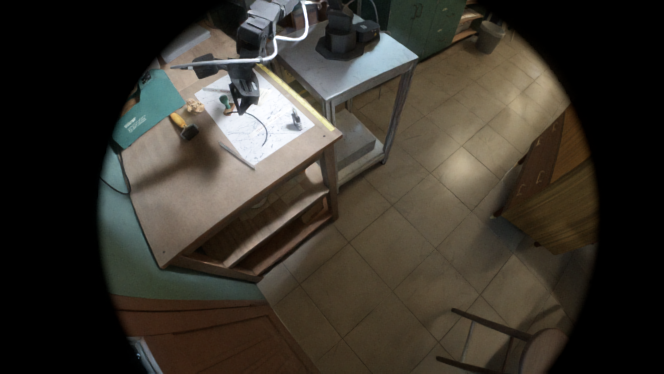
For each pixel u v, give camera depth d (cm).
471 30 220.6
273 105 76.1
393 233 144.3
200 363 47.5
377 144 150.0
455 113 181.8
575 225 95.1
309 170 105.2
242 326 82.2
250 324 89.7
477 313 127.9
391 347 121.3
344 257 138.3
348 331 124.0
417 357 119.5
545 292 132.0
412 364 118.2
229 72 43.2
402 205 151.2
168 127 73.0
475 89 194.1
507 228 147.0
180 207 62.4
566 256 140.5
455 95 189.7
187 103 70.6
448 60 208.1
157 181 65.3
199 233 59.8
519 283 134.1
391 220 147.3
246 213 96.9
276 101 76.8
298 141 70.9
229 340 67.2
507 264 138.4
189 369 41.7
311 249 139.7
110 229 45.7
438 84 194.0
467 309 128.9
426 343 122.2
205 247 91.5
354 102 182.6
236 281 106.8
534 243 138.2
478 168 163.1
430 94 188.8
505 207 128.9
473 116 181.6
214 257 90.1
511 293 132.0
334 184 101.0
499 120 181.5
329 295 130.5
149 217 61.1
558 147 102.4
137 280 45.5
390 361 118.7
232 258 90.2
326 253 139.0
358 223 146.2
